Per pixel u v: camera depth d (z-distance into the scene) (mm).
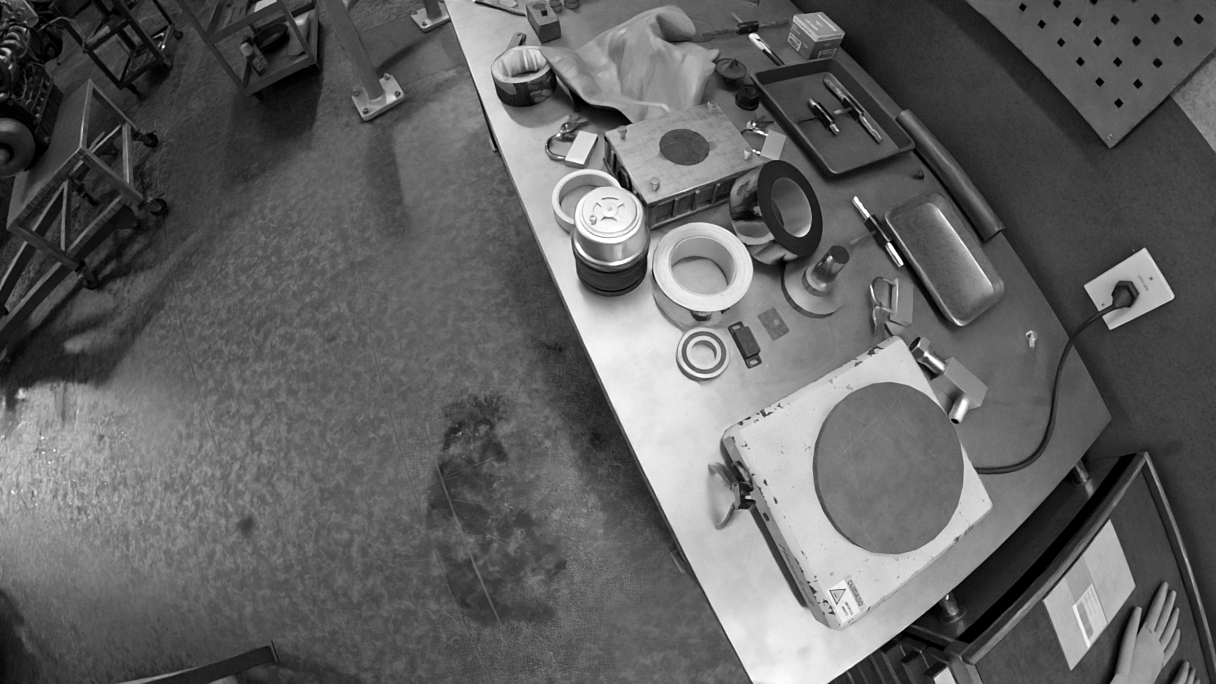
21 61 875
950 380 510
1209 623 360
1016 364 556
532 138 654
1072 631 376
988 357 558
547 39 746
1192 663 332
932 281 586
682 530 460
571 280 566
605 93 680
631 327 546
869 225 616
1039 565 434
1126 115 384
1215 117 282
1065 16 400
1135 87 358
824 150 676
